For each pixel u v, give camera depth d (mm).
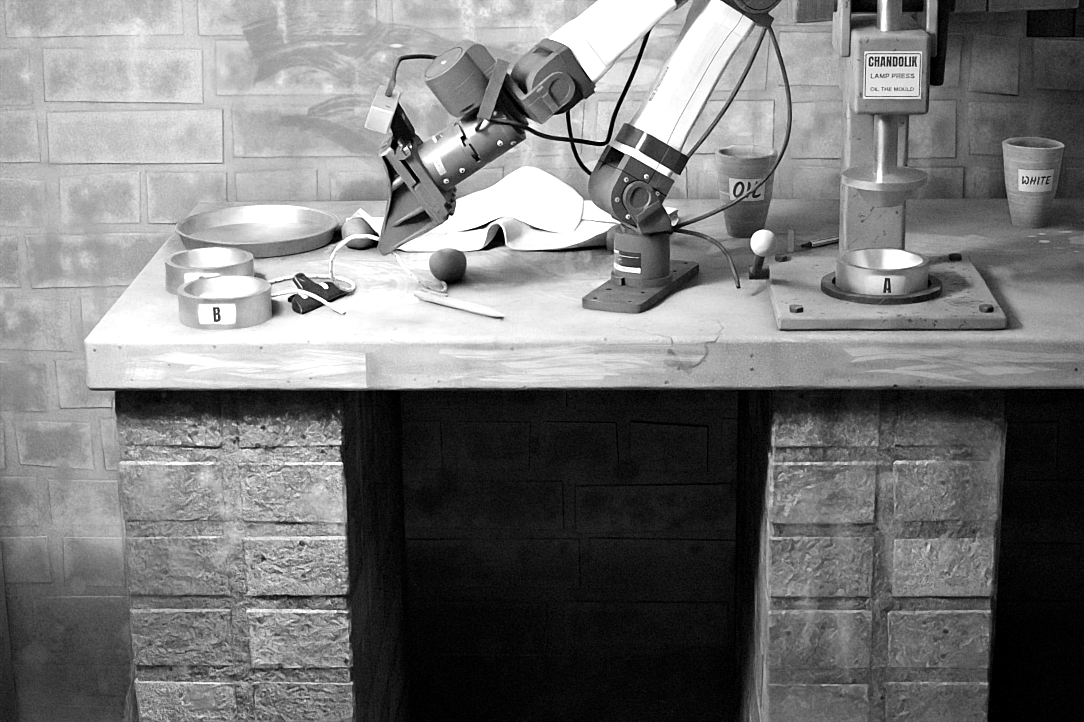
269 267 2560
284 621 2400
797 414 2313
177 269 2431
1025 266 2526
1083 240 2645
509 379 2278
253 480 2354
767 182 2644
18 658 3134
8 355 3007
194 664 2420
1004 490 3018
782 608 2380
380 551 2707
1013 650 3083
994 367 2258
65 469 3048
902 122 2396
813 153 2890
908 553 2357
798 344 2259
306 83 2884
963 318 2267
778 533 2355
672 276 2429
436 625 3101
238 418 2335
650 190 2369
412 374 2281
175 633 2408
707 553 3058
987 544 2351
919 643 2386
